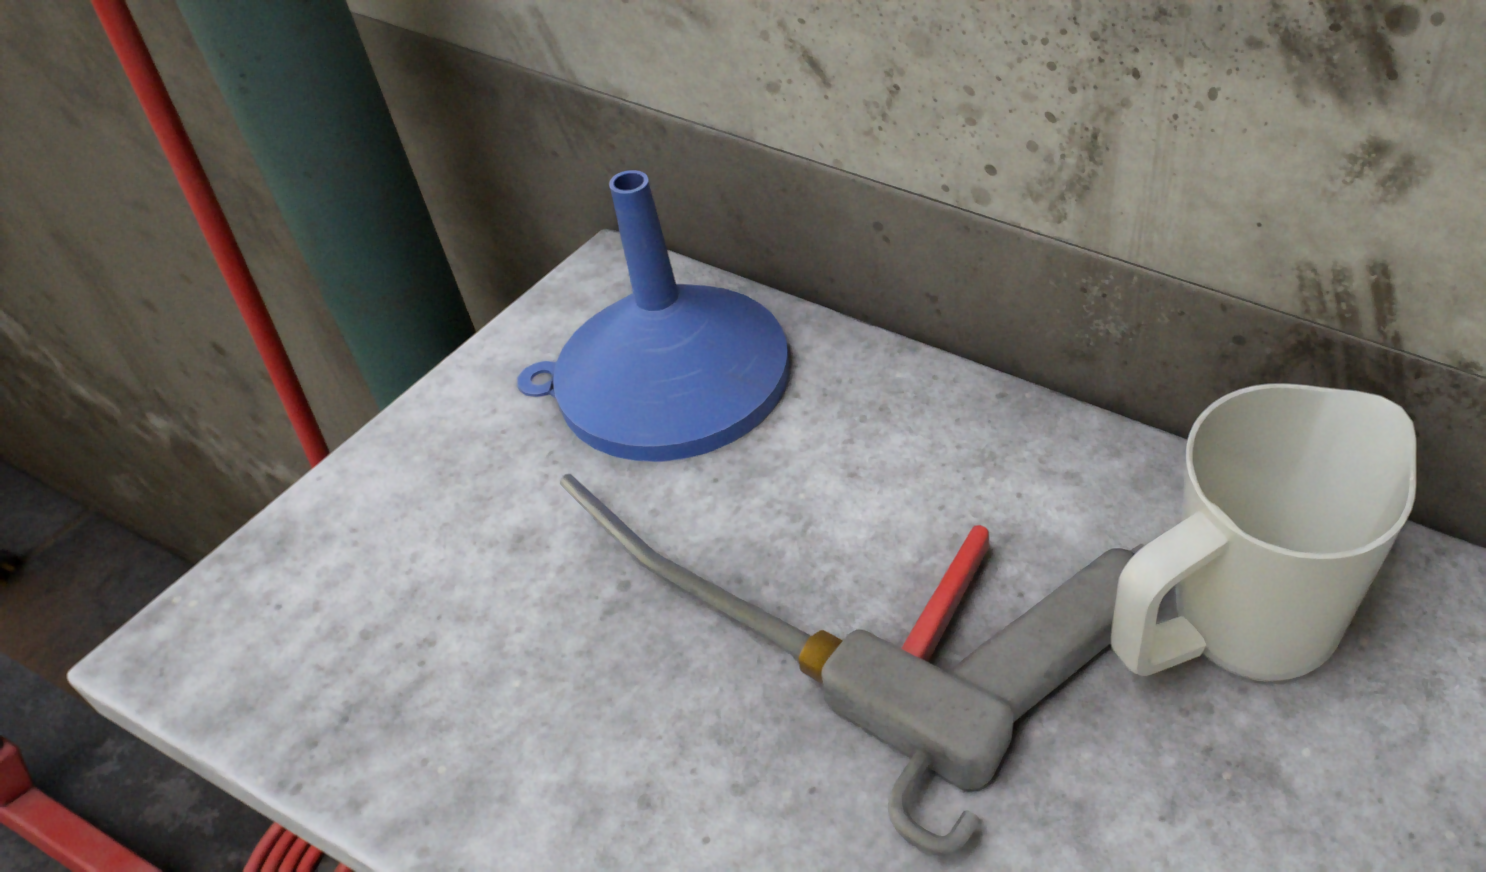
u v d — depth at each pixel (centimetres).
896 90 47.2
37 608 136.0
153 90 63.7
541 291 57.0
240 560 45.4
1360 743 41.2
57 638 133.3
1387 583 46.1
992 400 52.6
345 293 57.5
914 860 37.9
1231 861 38.1
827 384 53.0
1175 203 44.5
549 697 41.6
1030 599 45.1
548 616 44.0
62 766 122.6
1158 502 48.7
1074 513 48.2
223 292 89.0
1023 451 50.5
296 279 82.1
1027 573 46.0
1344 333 44.8
